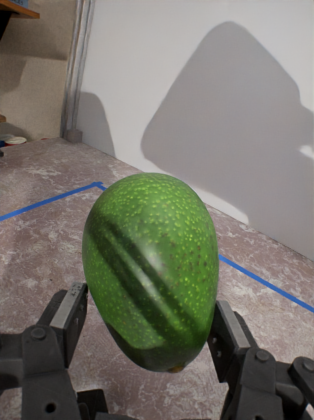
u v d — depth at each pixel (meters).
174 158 0.600
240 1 0.387
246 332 0.098
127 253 0.091
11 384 0.064
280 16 0.362
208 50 0.461
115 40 0.575
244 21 0.398
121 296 0.090
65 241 0.366
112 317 0.093
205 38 0.454
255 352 0.079
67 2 1.065
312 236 0.466
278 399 0.054
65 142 0.736
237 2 0.391
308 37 0.350
